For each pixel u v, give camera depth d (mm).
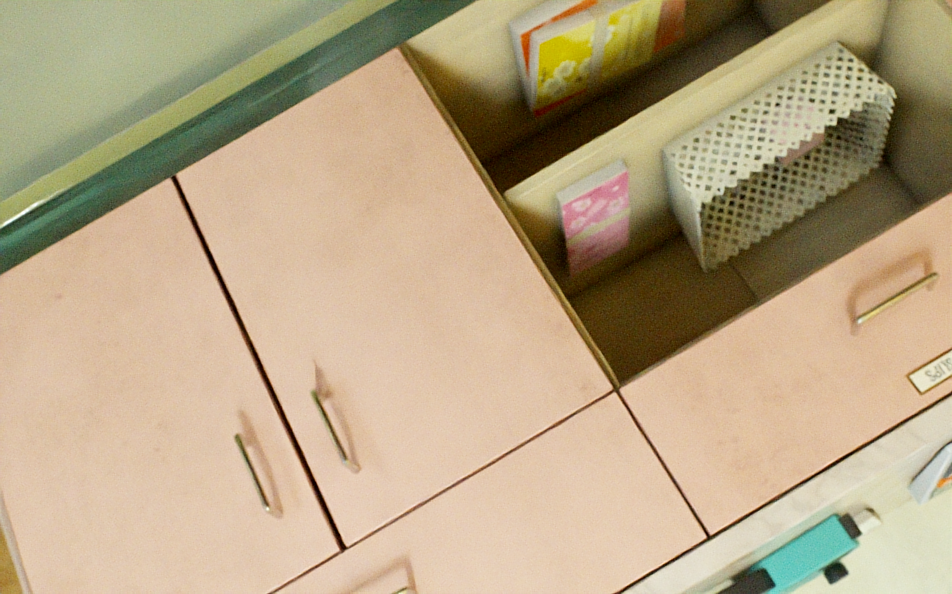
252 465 1179
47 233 181
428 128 1353
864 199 1631
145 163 183
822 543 1149
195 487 1222
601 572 1094
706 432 1129
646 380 1165
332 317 1273
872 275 1160
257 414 1243
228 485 1215
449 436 1185
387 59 1409
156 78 174
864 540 1450
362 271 1290
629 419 1151
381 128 1367
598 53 1586
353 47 184
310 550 1165
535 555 1114
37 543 1234
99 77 168
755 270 1621
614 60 1623
